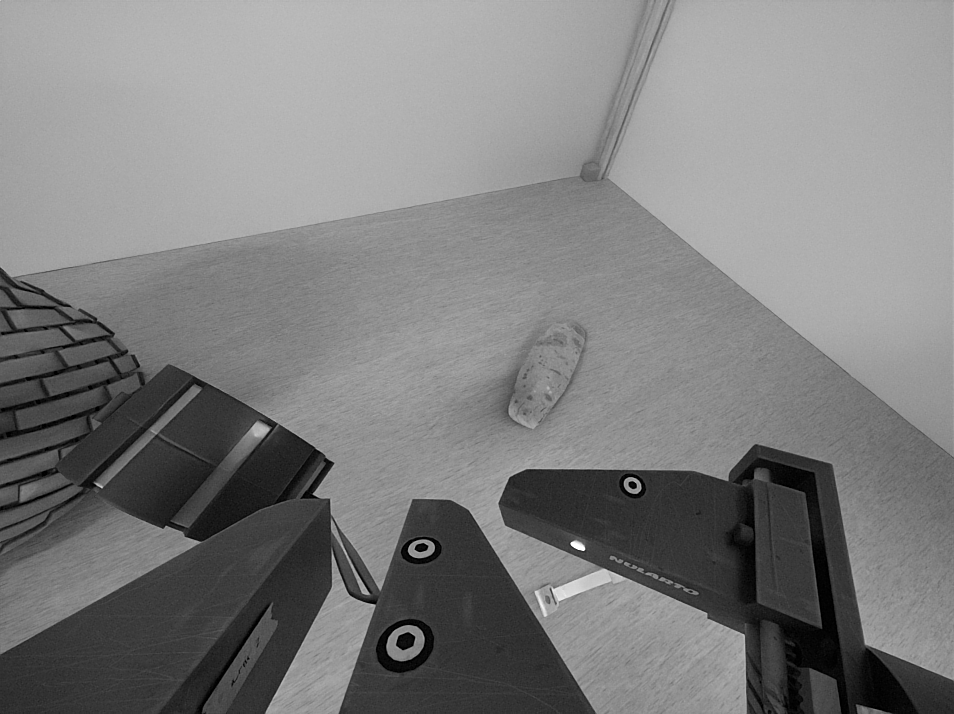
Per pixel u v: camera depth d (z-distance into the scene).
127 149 0.422
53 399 0.279
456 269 0.561
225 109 0.434
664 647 0.306
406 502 0.353
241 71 0.416
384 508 0.348
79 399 0.290
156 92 0.398
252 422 0.135
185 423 0.126
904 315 0.444
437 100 0.533
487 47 0.511
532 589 0.321
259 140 0.472
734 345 0.524
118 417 0.127
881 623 0.334
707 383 0.478
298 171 0.520
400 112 0.523
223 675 0.054
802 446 0.436
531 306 0.529
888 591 0.351
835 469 0.422
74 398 0.286
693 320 0.546
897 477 0.424
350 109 0.492
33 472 0.266
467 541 0.076
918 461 0.440
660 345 0.509
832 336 0.515
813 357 0.525
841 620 0.089
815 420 0.460
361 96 0.486
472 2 0.465
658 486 0.116
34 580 0.292
